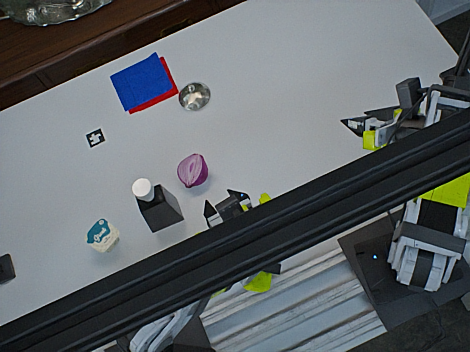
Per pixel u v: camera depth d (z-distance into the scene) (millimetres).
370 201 325
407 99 895
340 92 1341
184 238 1248
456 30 2421
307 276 1144
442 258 775
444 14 2378
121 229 1280
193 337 1122
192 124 1365
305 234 323
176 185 1305
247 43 1439
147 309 319
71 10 1584
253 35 1447
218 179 1295
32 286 1255
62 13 1585
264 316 1154
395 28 1392
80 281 1243
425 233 745
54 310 326
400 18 1402
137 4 1561
